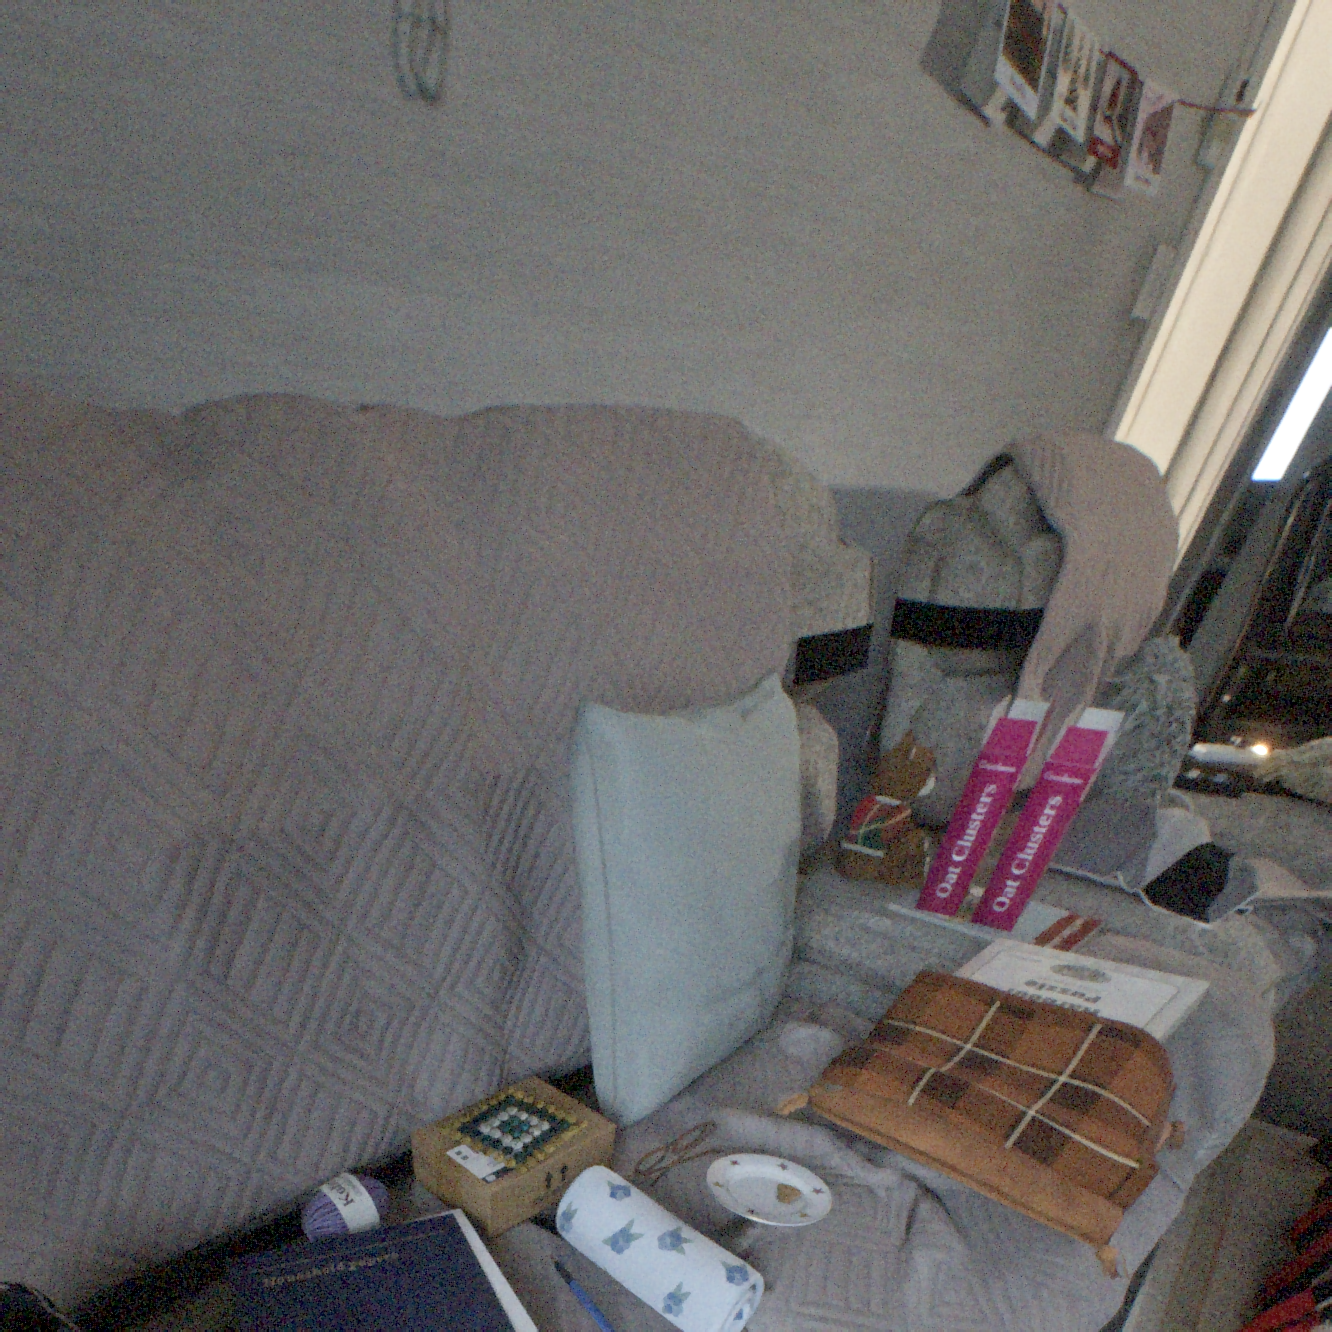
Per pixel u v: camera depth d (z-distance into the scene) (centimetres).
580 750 72.0
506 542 69.5
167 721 56.5
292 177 66.2
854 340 111.9
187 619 55.4
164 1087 68.7
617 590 76.7
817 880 122.7
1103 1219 74.0
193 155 61.9
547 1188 83.8
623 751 70.3
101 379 65.5
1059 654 131.5
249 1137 75.5
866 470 127.5
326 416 62.4
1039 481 116.4
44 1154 64.9
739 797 78.8
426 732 69.8
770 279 98.7
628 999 85.4
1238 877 113.8
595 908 80.9
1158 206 137.3
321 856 70.4
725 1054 100.1
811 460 119.1
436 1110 89.1
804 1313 76.9
